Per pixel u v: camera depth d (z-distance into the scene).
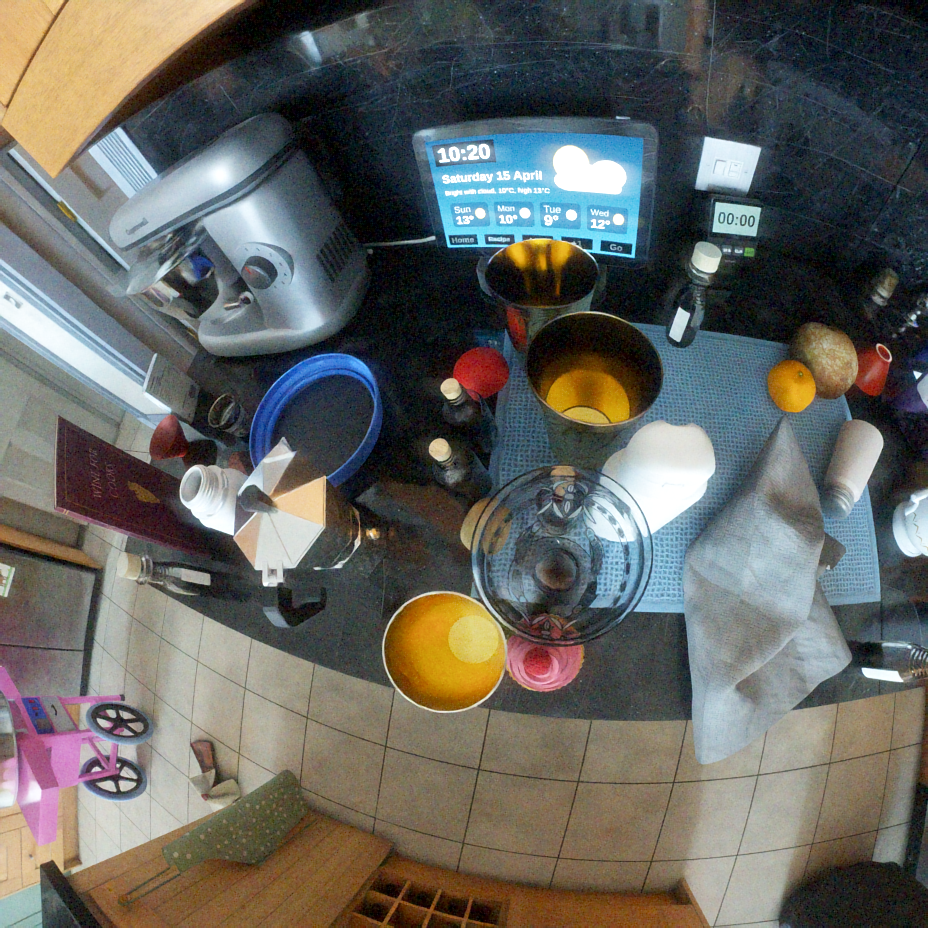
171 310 0.417
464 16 0.221
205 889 0.409
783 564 0.204
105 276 0.914
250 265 0.343
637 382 0.276
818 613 0.222
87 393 1.825
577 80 0.277
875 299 0.326
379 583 0.351
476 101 0.328
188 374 0.570
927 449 0.226
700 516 0.304
